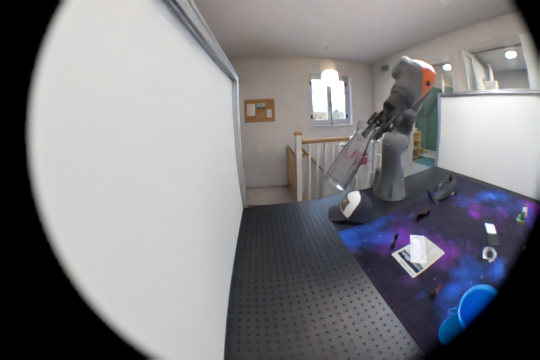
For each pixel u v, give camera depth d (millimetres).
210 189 384
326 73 2208
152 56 151
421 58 1614
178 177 230
